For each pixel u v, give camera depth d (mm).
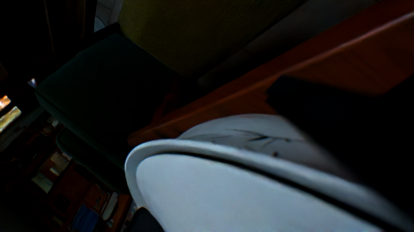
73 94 532
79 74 590
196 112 182
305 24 475
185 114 200
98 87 584
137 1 381
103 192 4531
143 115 575
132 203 4591
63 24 284
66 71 580
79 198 4255
